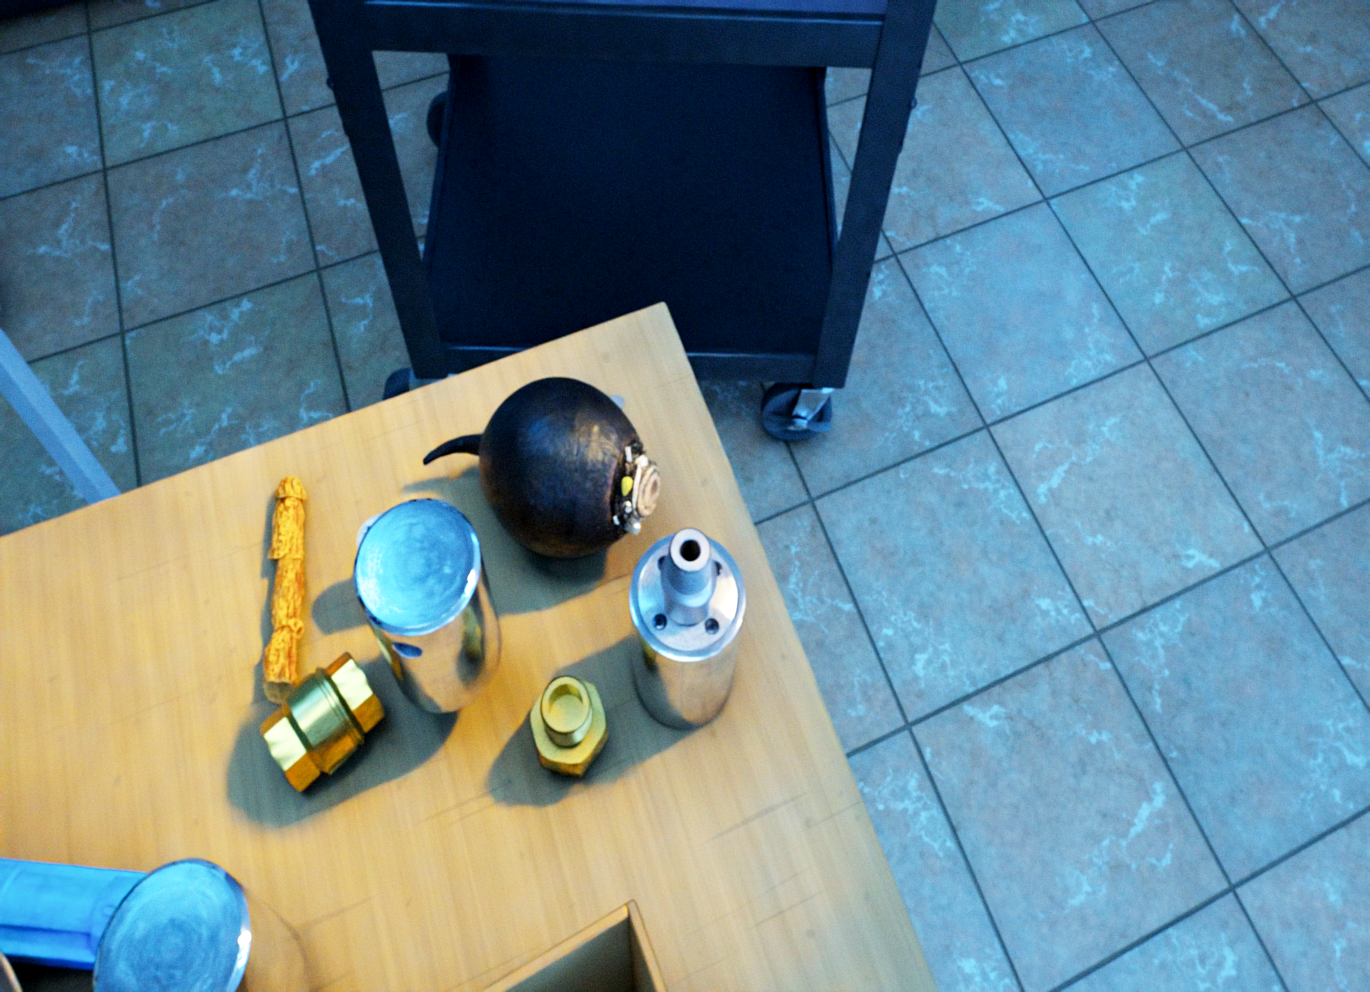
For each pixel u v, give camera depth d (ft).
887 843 4.466
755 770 1.736
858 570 5.047
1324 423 5.556
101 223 5.821
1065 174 6.308
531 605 1.853
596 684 1.792
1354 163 6.455
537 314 4.846
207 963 1.215
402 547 1.466
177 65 6.409
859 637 4.890
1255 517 5.276
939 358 5.644
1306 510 5.307
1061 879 4.429
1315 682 4.884
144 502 1.913
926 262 5.946
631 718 1.768
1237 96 6.687
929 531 5.160
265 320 5.568
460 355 4.742
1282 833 4.556
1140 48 6.857
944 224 6.084
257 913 1.282
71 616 1.808
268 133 6.183
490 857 1.656
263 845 1.649
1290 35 6.981
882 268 5.913
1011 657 4.876
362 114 3.688
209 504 1.917
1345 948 4.351
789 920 1.632
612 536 1.757
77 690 1.749
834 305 4.484
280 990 1.336
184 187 5.966
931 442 5.397
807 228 5.161
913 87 3.616
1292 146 6.500
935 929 4.316
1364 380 5.697
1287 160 6.442
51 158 6.023
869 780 4.586
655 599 1.584
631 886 1.645
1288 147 6.495
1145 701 4.806
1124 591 5.056
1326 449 5.481
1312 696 4.852
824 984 1.592
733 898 1.643
